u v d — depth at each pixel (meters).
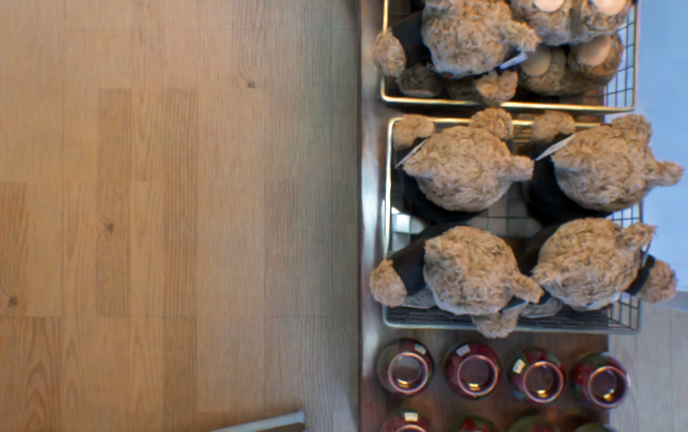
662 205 1.562
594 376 0.907
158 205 1.787
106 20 1.805
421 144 0.783
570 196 0.808
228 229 1.785
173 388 1.770
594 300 0.778
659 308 1.782
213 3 1.808
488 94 0.839
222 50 1.803
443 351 0.981
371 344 0.981
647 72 1.573
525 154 0.923
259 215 1.787
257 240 1.785
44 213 1.785
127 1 1.807
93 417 1.766
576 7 0.786
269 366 1.773
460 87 0.922
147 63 1.801
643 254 0.827
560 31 0.818
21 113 1.795
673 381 1.775
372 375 0.979
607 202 0.780
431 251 0.741
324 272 1.782
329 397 1.770
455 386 0.917
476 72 0.824
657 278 0.811
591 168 0.762
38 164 1.790
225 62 1.802
